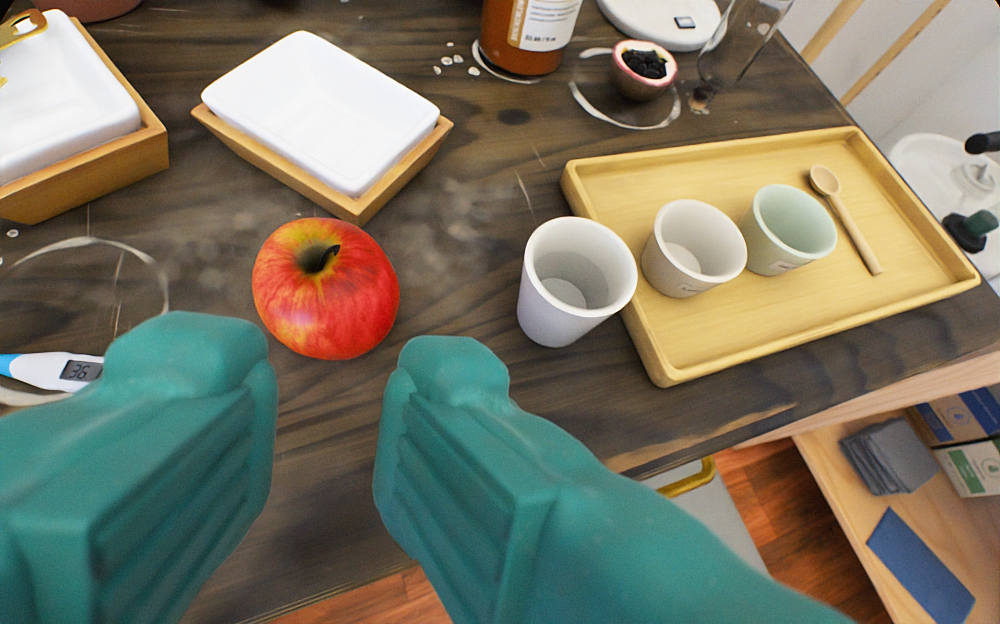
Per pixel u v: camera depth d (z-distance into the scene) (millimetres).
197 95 308
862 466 988
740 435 268
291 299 193
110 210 260
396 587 962
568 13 331
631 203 325
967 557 966
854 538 944
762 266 305
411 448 64
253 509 63
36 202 232
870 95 965
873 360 310
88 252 247
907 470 938
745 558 1108
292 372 238
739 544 1120
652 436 258
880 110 1036
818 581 1120
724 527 1132
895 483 940
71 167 228
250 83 264
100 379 56
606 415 259
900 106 1049
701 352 281
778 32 483
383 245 282
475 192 312
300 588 198
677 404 269
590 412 258
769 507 1181
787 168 375
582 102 374
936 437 1055
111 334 231
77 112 258
